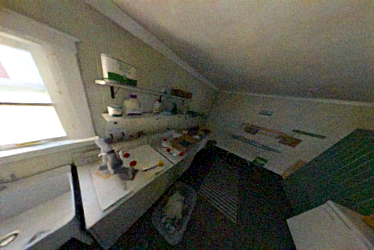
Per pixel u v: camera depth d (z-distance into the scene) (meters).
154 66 0.930
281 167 2.200
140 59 0.807
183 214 1.102
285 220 1.254
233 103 2.560
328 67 0.733
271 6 0.396
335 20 0.404
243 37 0.592
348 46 0.517
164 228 0.961
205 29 0.585
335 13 0.379
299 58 0.692
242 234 1.031
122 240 0.838
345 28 0.428
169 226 0.971
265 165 2.385
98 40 0.581
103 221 0.521
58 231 0.464
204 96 2.181
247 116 2.417
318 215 0.975
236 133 2.677
